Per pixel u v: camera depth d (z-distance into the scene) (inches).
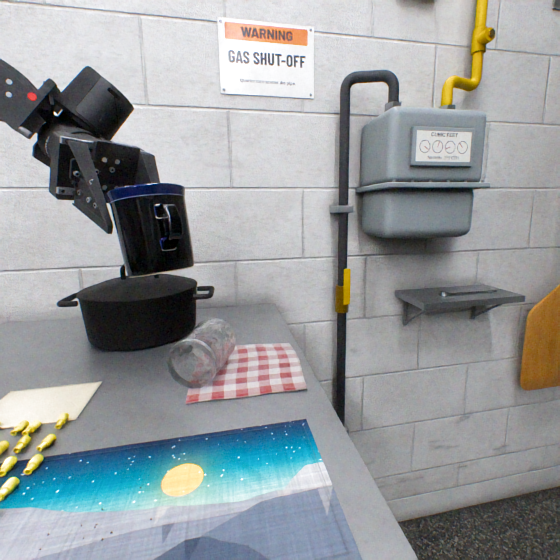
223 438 15.14
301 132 35.66
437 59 37.35
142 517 11.26
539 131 41.70
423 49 36.82
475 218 41.99
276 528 10.80
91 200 13.95
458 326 44.36
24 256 32.26
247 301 37.70
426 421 46.05
